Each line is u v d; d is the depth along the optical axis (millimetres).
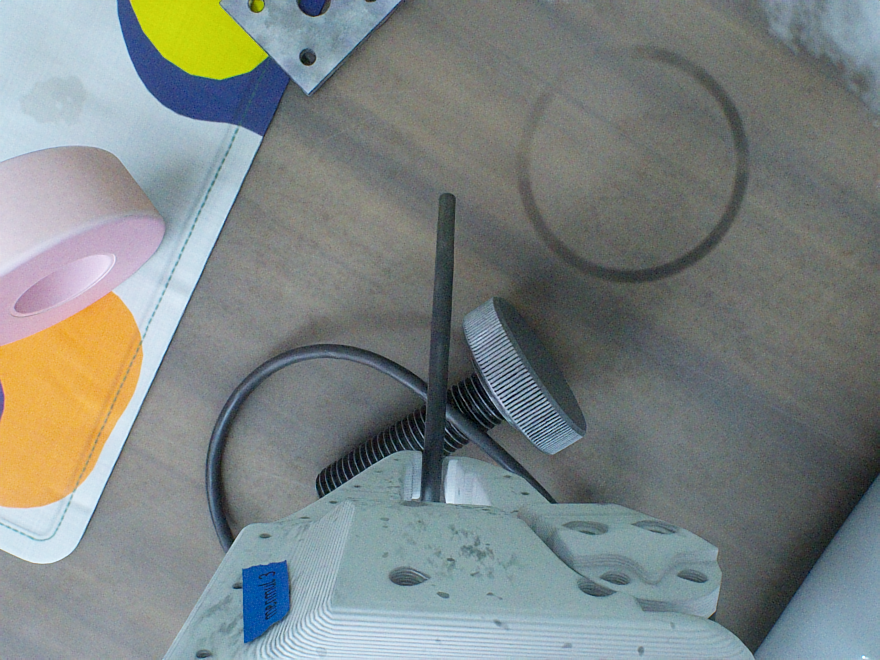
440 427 153
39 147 222
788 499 236
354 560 74
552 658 64
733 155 227
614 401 233
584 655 64
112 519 233
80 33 219
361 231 227
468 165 226
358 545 77
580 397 232
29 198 161
